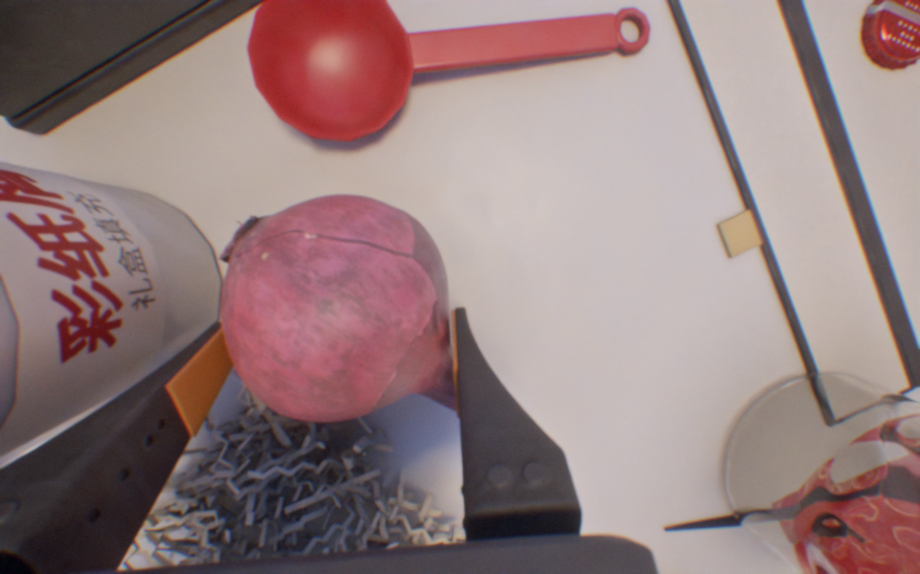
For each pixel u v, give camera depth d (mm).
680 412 195
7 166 111
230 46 167
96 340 110
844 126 181
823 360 193
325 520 170
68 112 162
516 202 180
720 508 202
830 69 178
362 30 163
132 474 96
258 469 159
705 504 201
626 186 182
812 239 186
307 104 164
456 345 121
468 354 115
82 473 85
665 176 182
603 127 178
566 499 74
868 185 184
